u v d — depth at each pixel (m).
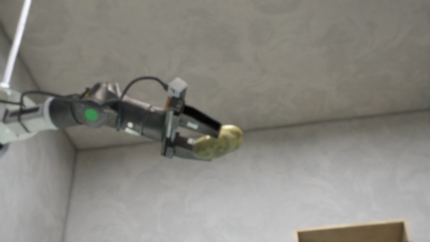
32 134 1.678
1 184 2.901
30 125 1.050
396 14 3.093
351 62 3.375
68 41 3.199
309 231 2.885
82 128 3.816
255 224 3.427
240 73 3.430
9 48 3.168
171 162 3.812
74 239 3.571
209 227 3.466
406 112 3.745
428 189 3.380
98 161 3.919
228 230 3.433
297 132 3.792
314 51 3.298
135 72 3.405
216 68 3.392
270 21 3.114
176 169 3.770
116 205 3.675
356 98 3.631
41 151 3.426
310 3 3.021
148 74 3.421
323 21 3.121
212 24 3.122
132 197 3.692
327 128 3.771
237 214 3.489
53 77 3.425
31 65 3.342
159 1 2.991
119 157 3.910
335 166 3.583
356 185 3.476
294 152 3.698
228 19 3.097
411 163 3.506
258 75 3.447
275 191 3.544
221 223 3.469
